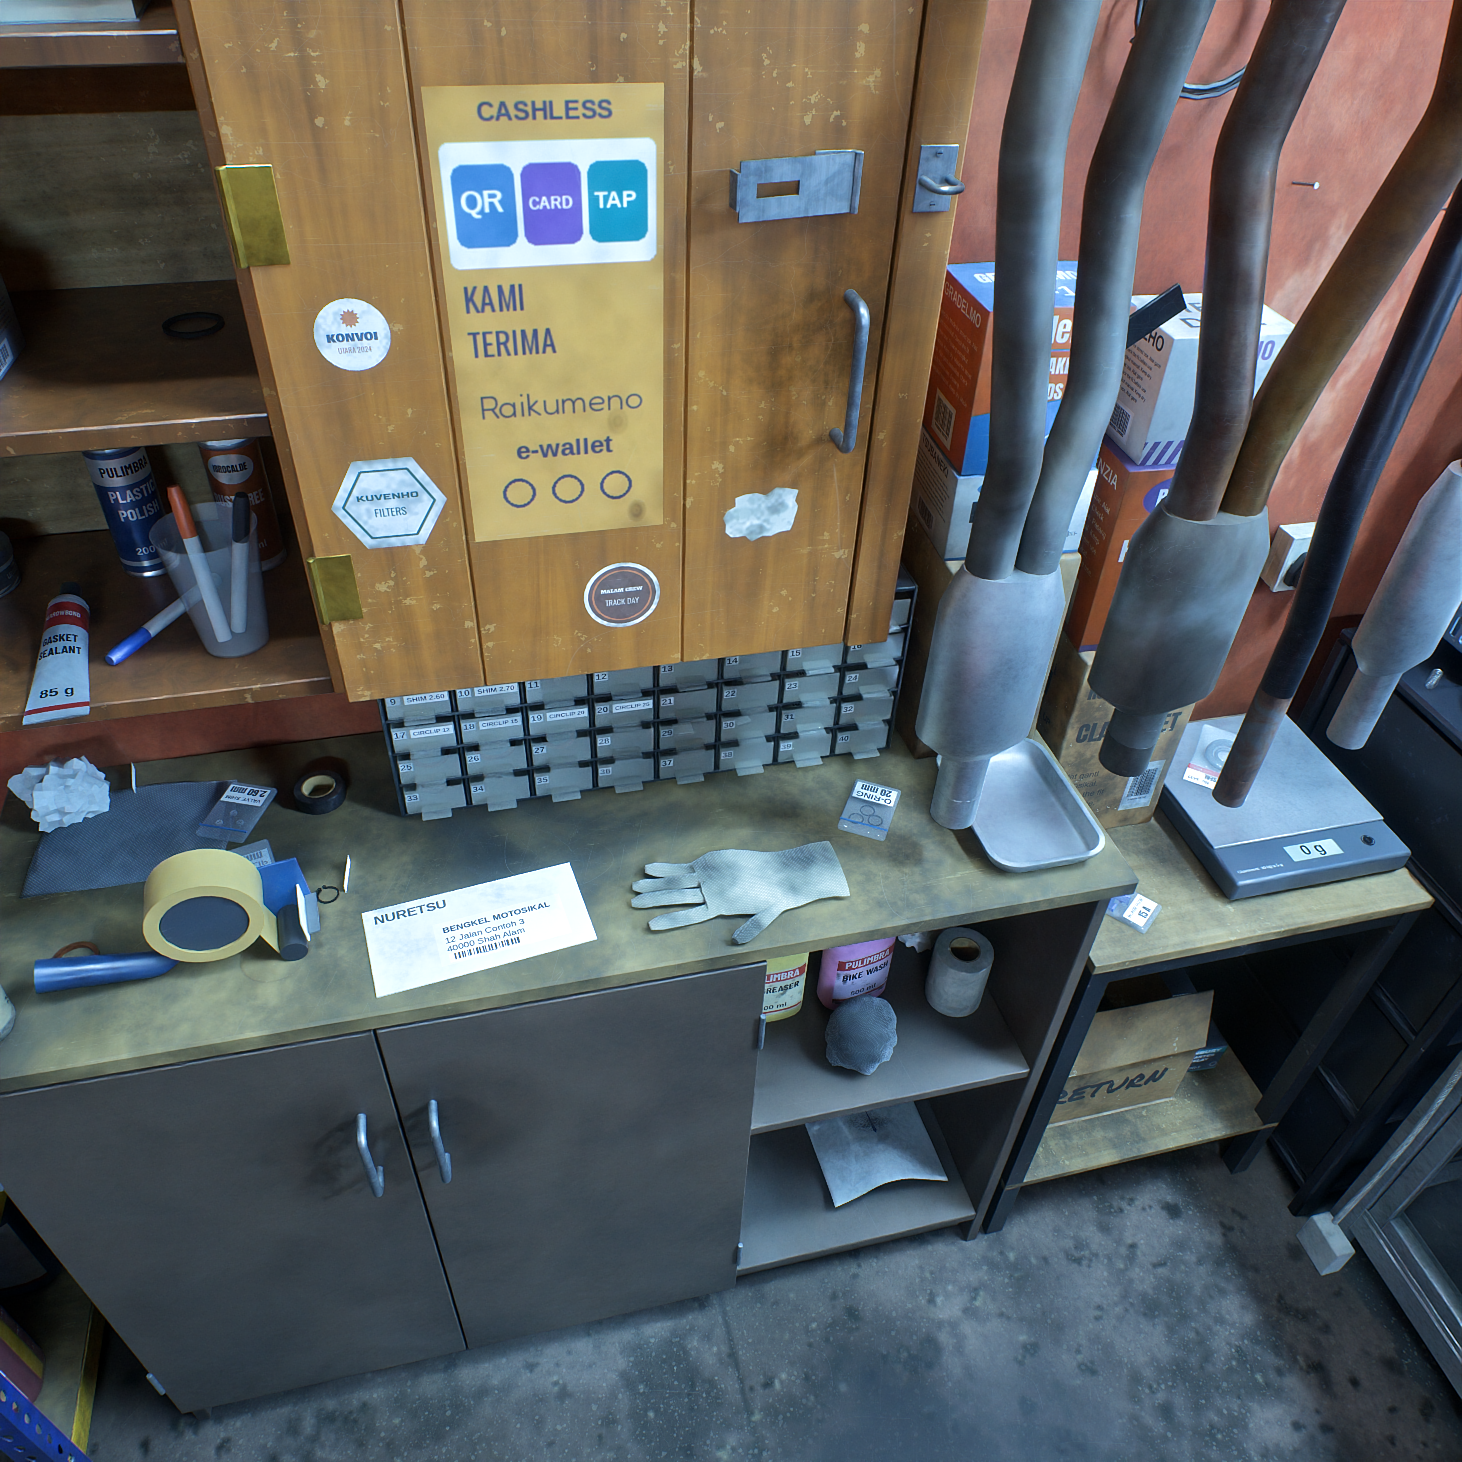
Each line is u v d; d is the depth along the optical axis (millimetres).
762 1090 1469
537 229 745
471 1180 1305
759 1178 1798
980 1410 1638
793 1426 1614
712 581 963
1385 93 1157
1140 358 1173
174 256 982
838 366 862
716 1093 1309
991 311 1039
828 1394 1648
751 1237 1725
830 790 1324
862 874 1226
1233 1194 1905
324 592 880
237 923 1060
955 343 1123
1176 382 1143
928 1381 1666
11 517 1094
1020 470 881
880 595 1017
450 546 882
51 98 886
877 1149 1784
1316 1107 1799
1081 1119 1824
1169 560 999
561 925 1155
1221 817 1505
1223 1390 1668
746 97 724
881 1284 1773
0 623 1001
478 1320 1547
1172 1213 1877
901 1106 1876
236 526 925
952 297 1119
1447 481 1059
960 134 771
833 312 833
